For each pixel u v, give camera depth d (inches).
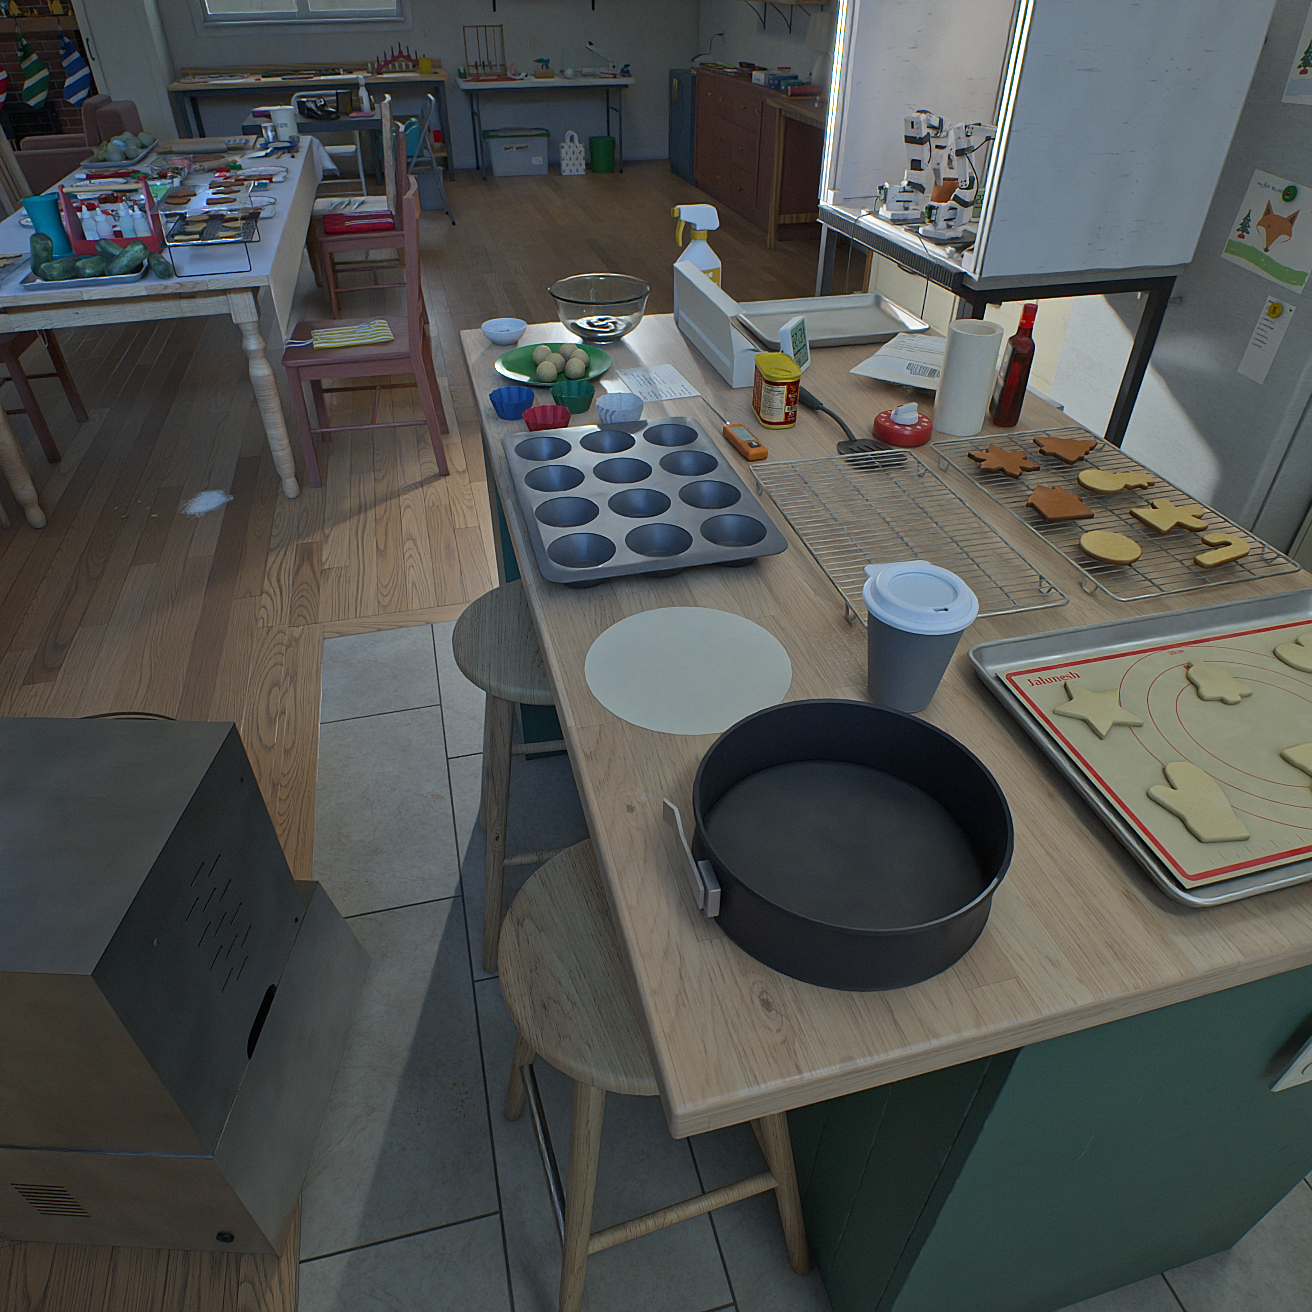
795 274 212.35
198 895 41.62
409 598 103.90
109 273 99.94
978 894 26.91
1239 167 88.91
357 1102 57.84
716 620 38.34
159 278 102.48
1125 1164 35.49
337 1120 56.91
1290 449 91.40
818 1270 50.28
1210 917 26.38
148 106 274.78
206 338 176.75
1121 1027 26.96
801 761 31.44
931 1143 33.10
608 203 275.95
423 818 77.26
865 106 104.48
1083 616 38.64
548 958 38.08
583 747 32.19
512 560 70.01
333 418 144.98
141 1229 49.25
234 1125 45.08
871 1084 23.73
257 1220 47.67
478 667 53.68
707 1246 51.28
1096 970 25.01
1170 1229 44.15
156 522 118.14
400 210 176.11
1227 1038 29.93
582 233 244.73
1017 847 28.54
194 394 153.49
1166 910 26.59
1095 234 82.90
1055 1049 26.66
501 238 240.44
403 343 119.94
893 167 109.76
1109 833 28.98
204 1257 50.60
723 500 45.84
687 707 33.88
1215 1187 41.48
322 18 291.92
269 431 116.75
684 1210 43.63
